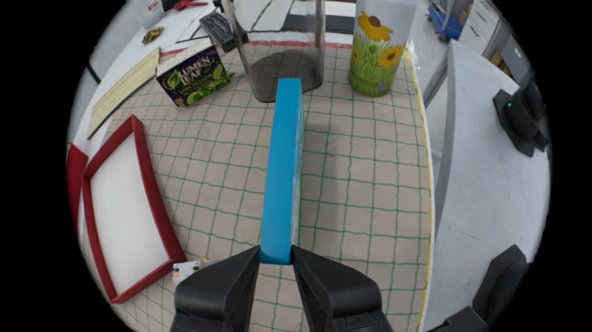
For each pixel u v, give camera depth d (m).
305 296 0.097
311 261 0.097
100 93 0.323
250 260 0.097
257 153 0.232
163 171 0.228
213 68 0.239
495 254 0.255
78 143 0.267
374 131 0.239
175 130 0.251
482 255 0.259
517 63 0.627
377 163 0.223
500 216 0.281
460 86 0.404
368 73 0.224
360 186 0.214
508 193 0.297
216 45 0.323
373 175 0.218
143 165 0.206
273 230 0.125
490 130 0.355
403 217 0.199
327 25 0.321
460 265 0.258
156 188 0.211
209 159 0.231
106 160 0.235
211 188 0.217
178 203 0.211
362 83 0.243
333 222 0.201
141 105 0.278
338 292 0.063
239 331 0.073
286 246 0.121
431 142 1.192
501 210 0.285
